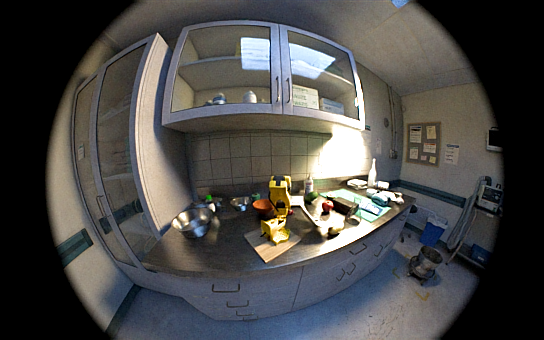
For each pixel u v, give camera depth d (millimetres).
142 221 316
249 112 426
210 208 525
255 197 701
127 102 179
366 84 834
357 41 454
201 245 325
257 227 461
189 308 449
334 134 862
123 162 239
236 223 485
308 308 568
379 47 404
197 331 286
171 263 216
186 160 680
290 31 326
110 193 229
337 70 449
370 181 953
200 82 338
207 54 296
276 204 417
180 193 586
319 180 936
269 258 290
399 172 1376
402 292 375
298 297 429
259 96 421
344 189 917
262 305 385
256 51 346
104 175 200
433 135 667
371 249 480
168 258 230
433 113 565
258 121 557
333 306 538
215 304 319
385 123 1007
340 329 331
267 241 365
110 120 160
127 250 298
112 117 161
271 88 417
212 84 357
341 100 505
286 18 370
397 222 523
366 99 880
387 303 367
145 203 304
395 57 409
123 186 257
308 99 469
